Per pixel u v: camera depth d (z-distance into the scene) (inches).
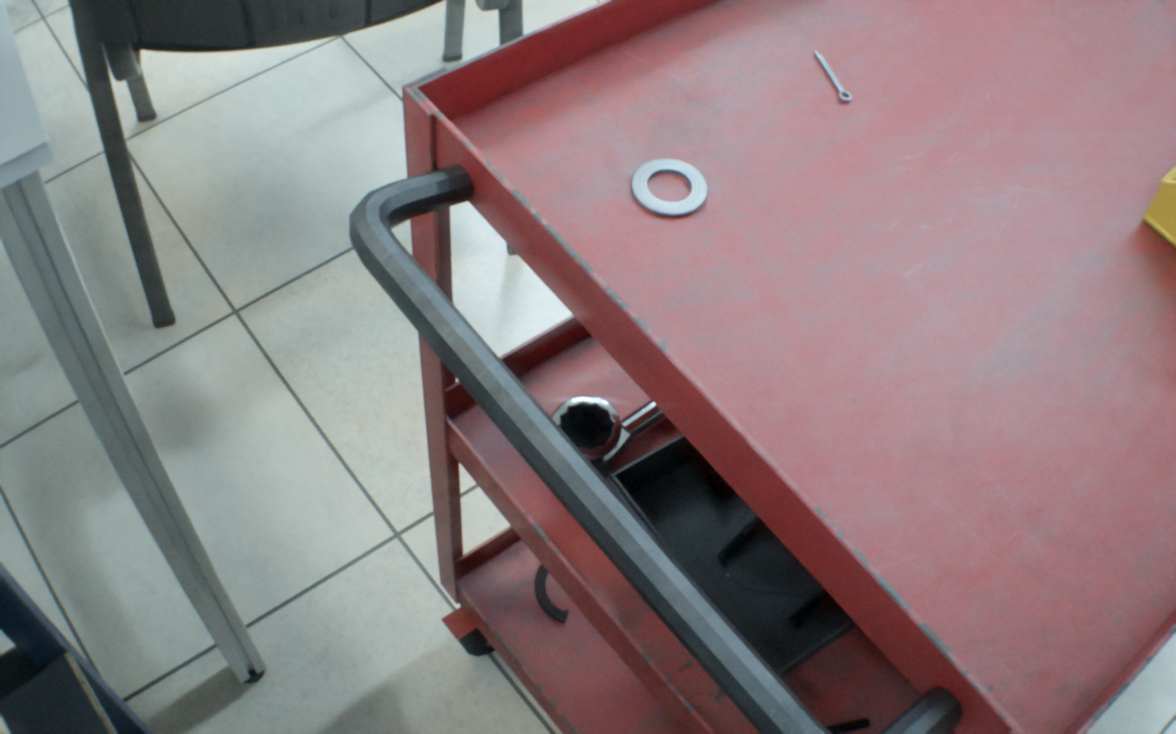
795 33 30.54
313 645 53.01
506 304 64.39
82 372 29.82
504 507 36.49
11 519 55.17
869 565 20.40
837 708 33.89
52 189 67.36
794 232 26.61
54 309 27.48
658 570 20.14
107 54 45.74
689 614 19.74
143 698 50.75
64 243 26.16
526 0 78.72
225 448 58.43
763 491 22.13
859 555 20.50
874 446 23.60
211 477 57.46
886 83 29.71
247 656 49.28
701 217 26.67
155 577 54.21
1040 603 21.77
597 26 28.81
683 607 19.81
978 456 23.59
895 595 20.09
